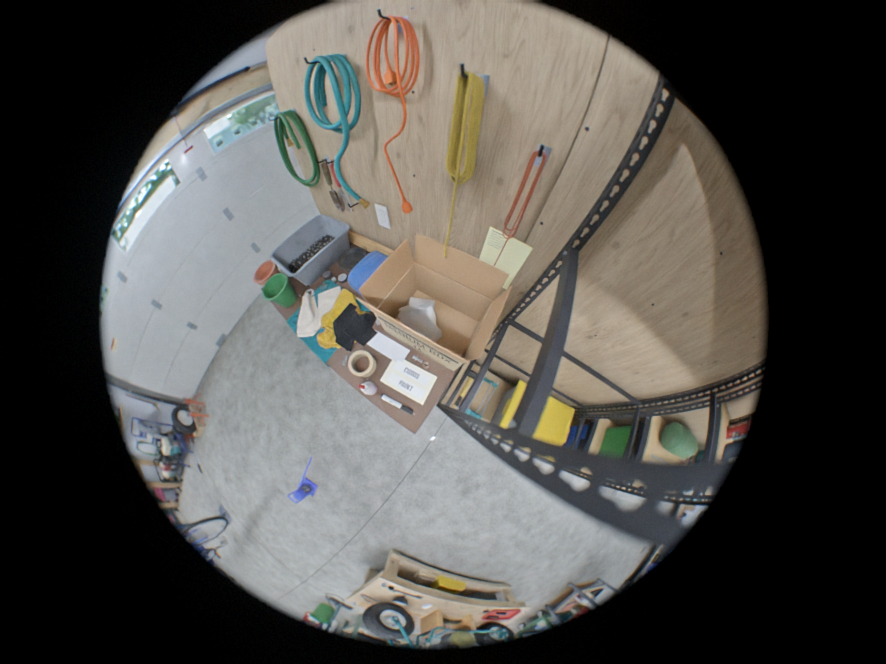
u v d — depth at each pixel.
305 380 1.414
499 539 0.827
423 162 0.418
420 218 0.612
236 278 1.403
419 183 0.487
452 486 1.093
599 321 0.475
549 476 0.087
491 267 0.516
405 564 0.642
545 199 0.332
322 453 1.146
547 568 0.538
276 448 1.094
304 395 1.353
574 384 0.852
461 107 0.217
